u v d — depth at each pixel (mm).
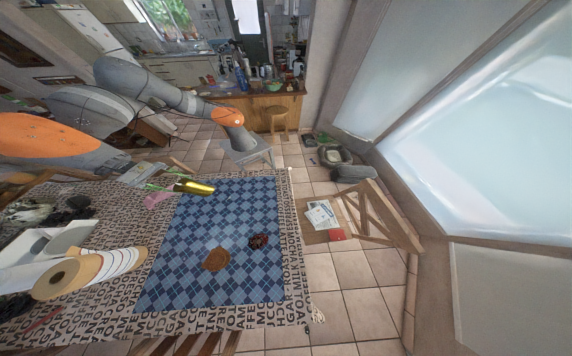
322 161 1754
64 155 282
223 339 898
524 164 622
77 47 1959
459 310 712
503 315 593
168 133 2208
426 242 1109
